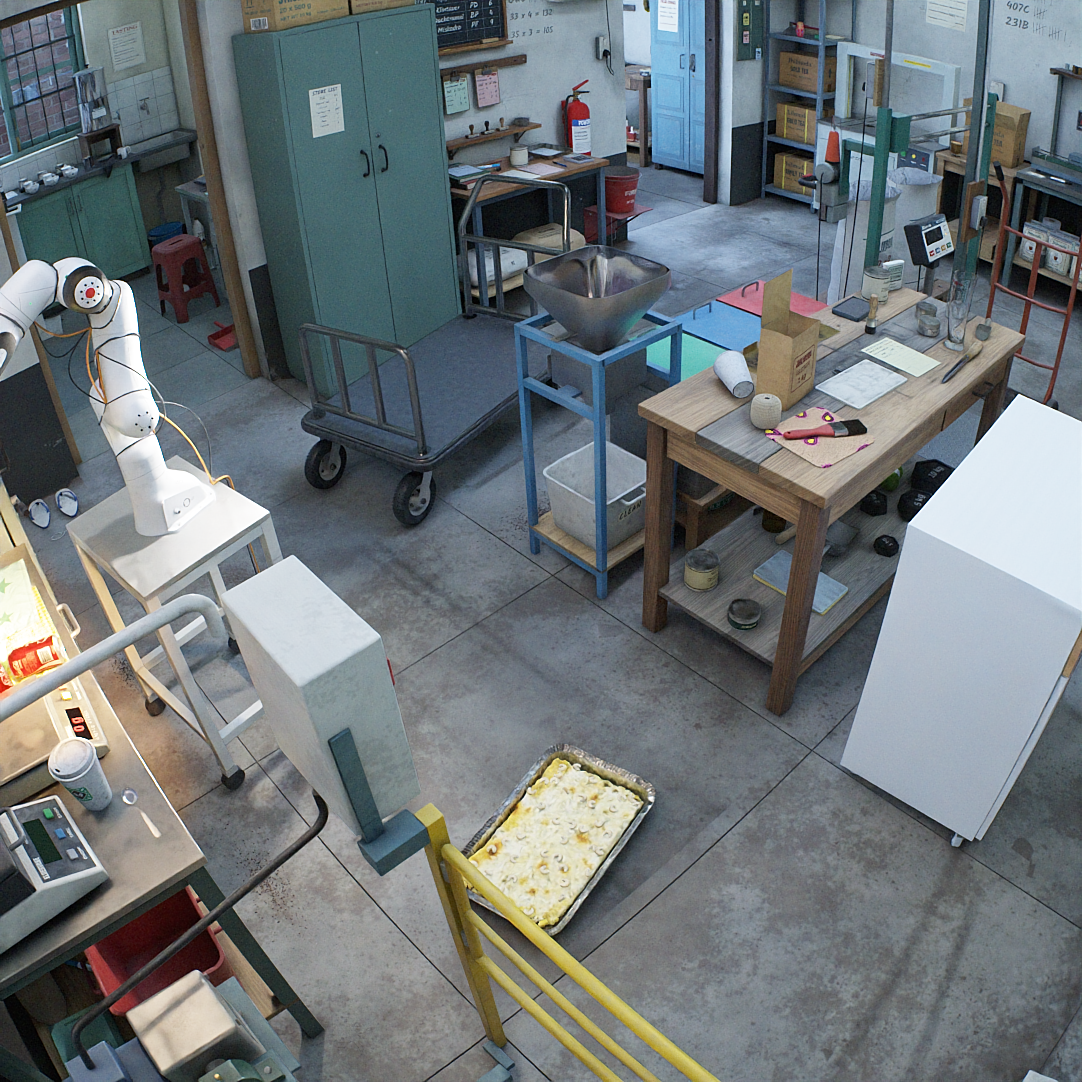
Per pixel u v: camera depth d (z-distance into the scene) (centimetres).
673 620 281.4
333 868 215.1
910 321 266.9
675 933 198.0
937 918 193.1
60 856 118.5
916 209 348.5
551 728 250.0
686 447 229.0
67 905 116.2
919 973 182.0
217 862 215.5
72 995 160.1
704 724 248.3
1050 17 412.4
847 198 312.4
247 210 365.4
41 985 160.8
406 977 190.9
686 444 228.5
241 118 339.8
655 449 235.9
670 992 185.7
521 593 294.3
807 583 215.8
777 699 245.3
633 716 252.0
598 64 458.5
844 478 200.9
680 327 253.2
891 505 293.2
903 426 217.8
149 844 128.4
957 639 177.1
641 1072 106.0
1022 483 182.4
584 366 252.5
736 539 282.6
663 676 263.3
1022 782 221.8
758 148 590.6
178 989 104.8
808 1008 179.0
